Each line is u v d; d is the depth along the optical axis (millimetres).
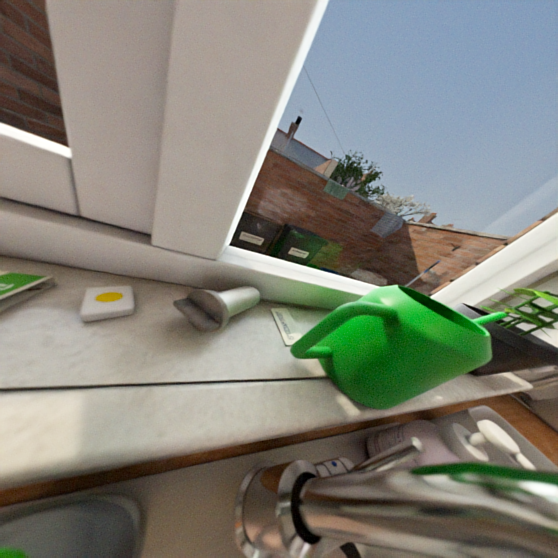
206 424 85
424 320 103
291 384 122
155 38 88
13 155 107
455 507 54
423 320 103
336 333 147
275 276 189
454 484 57
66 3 78
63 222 126
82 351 93
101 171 119
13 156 107
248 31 80
